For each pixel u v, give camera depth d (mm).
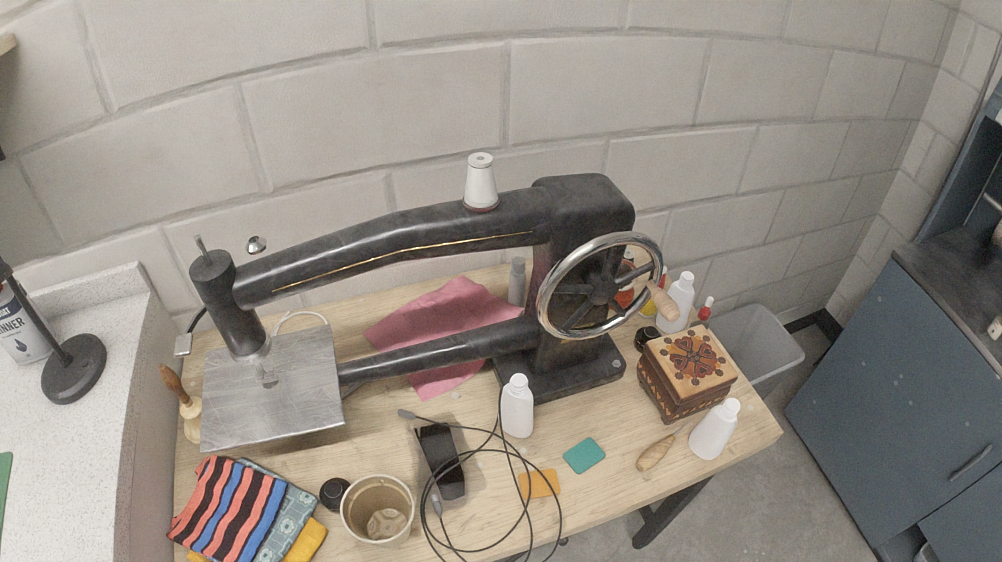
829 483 1339
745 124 957
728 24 772
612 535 1286
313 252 509
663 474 667
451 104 738
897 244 1389
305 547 565
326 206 787
